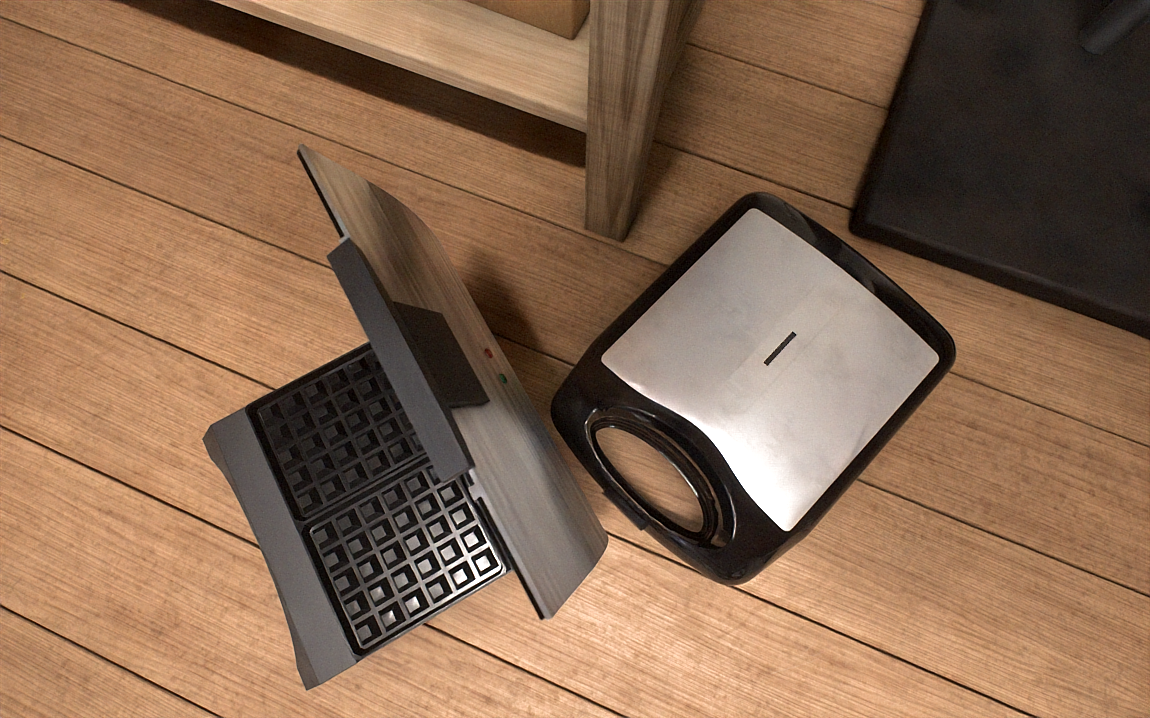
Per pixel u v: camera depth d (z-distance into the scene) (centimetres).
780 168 55.3
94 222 54.7
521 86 40.3
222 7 60.9
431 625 45.6
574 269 53.0
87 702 44.4
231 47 59.6
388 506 42.8
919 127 52.9
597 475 41.7
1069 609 45.3
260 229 54.3
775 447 40.2
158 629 45.6
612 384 41.9
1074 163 51.8
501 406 27.6
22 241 54.3
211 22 60.4
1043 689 43.9
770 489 39.8
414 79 58.4
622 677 44.4
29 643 45.5
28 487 48.5
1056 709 43.5
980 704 43.7
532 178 55.4
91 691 44.6
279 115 57.5
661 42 29.5
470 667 44.7
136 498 48.2
